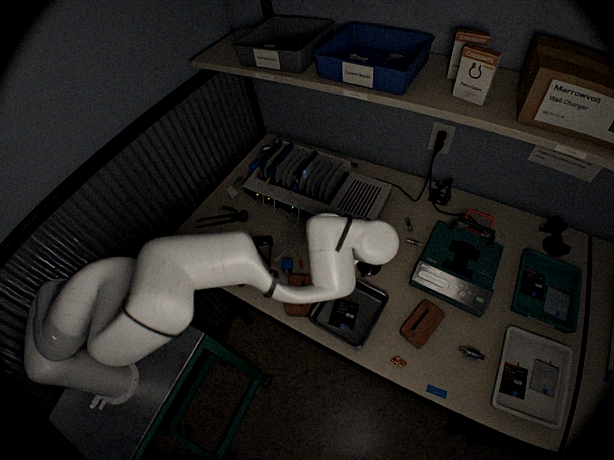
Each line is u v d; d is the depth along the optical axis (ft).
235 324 5.776
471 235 2.972
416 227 3.231
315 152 3.501
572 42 1.902
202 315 4.912
